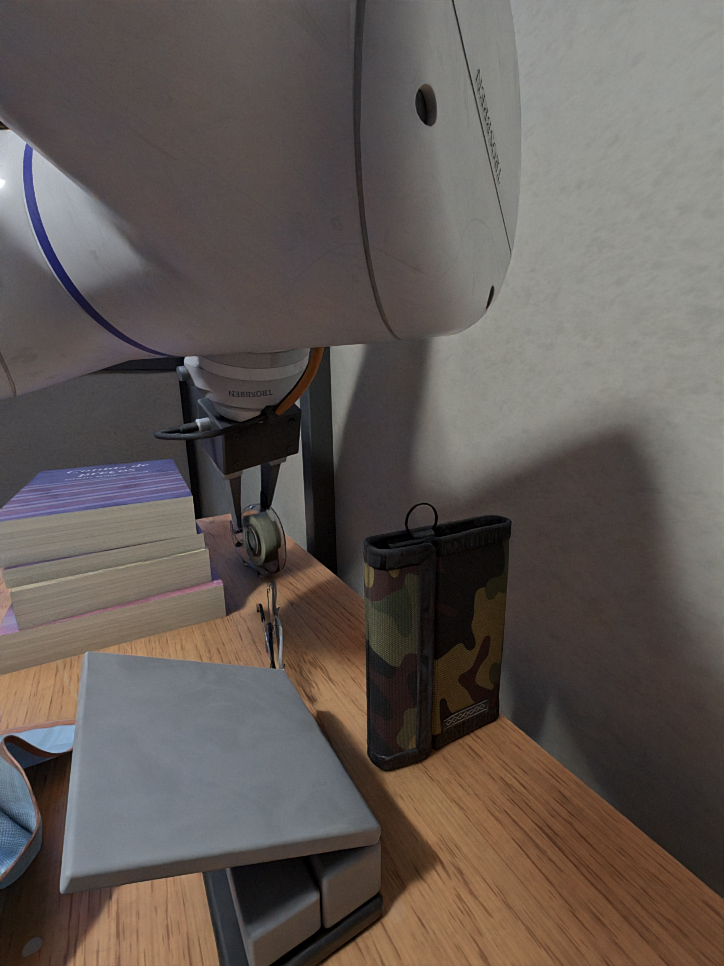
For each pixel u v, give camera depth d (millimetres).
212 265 110
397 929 160
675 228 191
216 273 114
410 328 118
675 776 222
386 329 120
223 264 109
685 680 212
